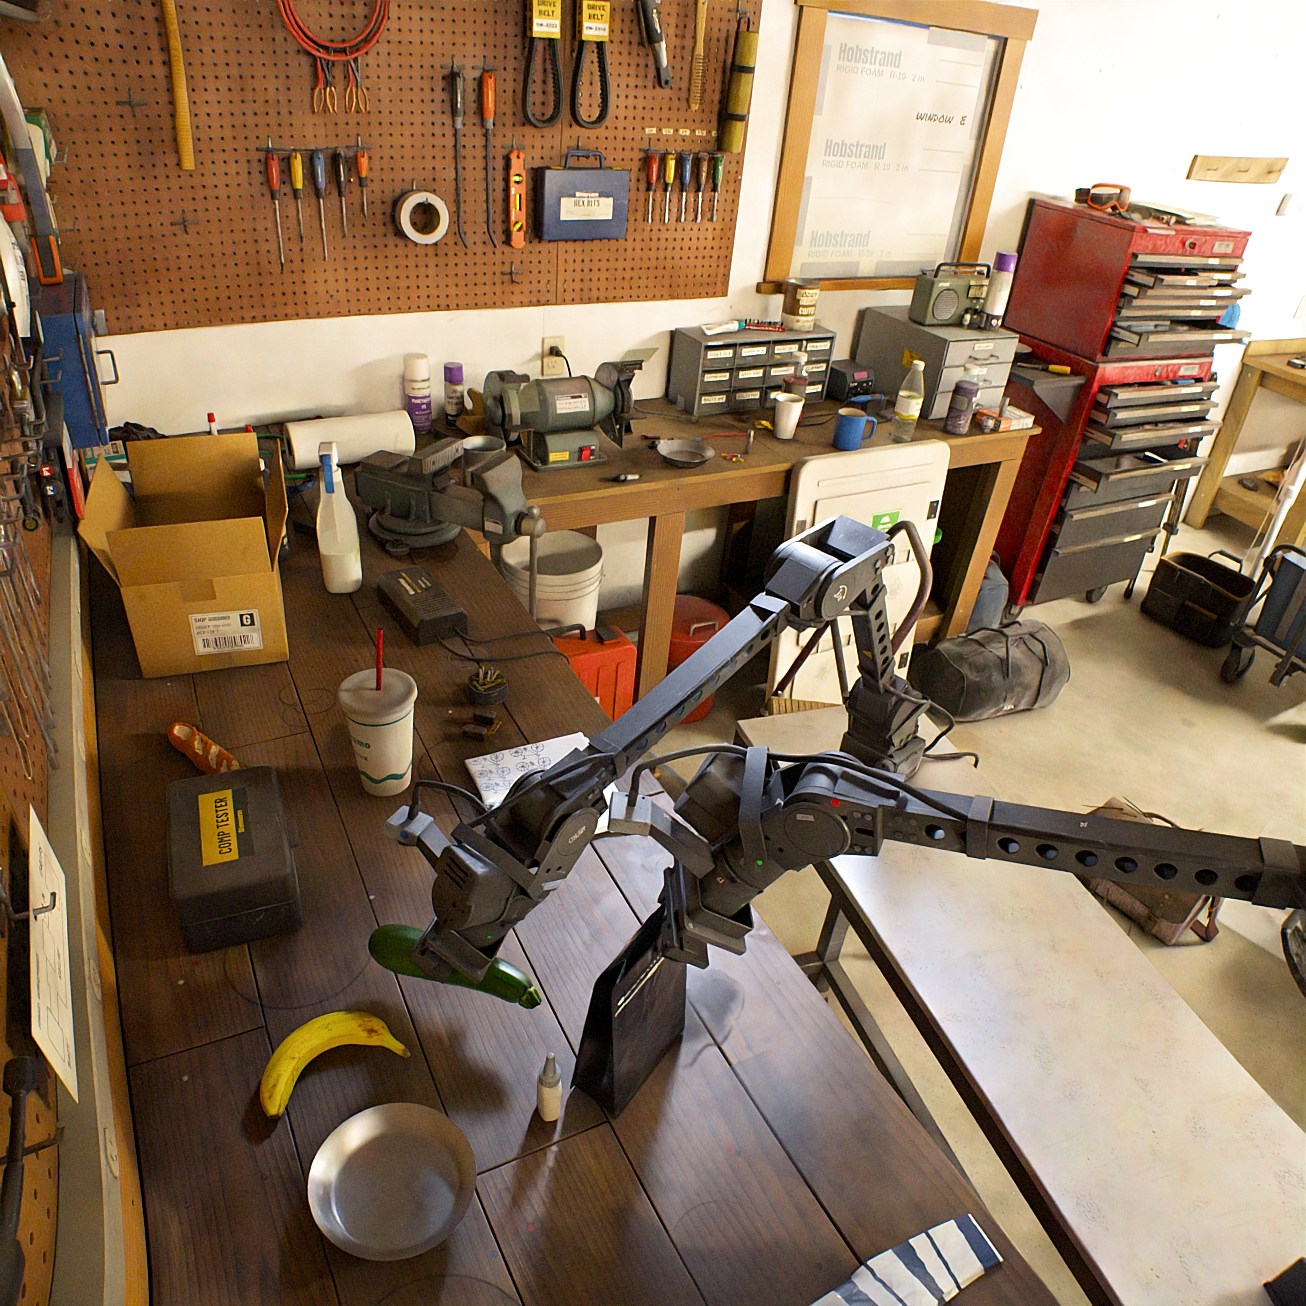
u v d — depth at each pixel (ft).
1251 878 2.062
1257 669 11.456
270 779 3.707
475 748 4.448
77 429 4.511
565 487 7.319
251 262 6.951
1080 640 11.735
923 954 3.789
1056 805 9.056
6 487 2.787
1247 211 11.840
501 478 5.724
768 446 8.368
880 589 3.706
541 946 3.514
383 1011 3.237
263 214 6.804
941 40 8.573
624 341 8.829
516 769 4.270
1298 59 10.768
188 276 6.799
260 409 7.661
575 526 7.495
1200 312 10.039
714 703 10.081
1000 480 9.608
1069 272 9.806
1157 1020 3.556
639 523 10.090
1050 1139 3.122
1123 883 7.737
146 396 7.197
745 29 7.614
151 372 7.119
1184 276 9.177
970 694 9.682
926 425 9.136
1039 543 10.946
